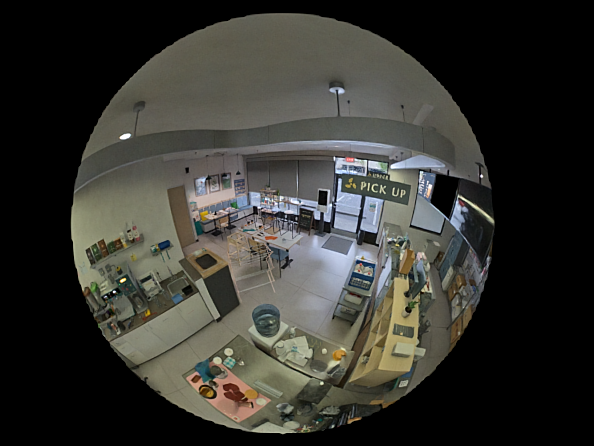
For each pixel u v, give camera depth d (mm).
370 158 3711
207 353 1530
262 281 3250
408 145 334
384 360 484
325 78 367
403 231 3726
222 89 426
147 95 222
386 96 464
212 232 5583
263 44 174
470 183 493
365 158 3802
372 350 759
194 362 1296
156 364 897
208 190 5591
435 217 2943
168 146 435
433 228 3061
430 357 674
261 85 445
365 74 267
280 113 1066
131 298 1167
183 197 4136
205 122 1050
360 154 3848
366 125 398
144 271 1547
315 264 3795
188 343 1603
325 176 4788
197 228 5158
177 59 124
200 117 889
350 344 1708
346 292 2080
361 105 701
